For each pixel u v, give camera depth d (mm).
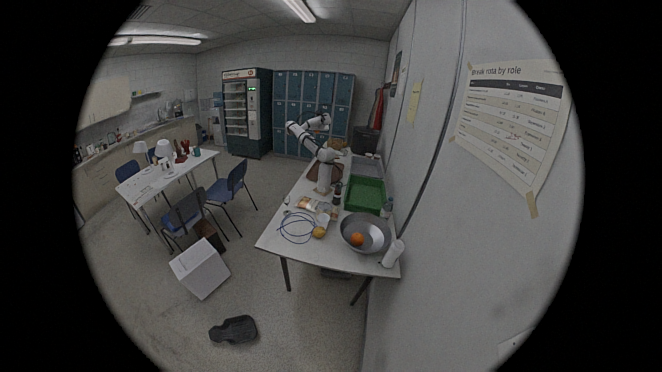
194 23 1311
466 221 385
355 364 710
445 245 460
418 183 821
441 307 352
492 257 246
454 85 504
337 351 803
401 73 1440
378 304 899
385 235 871
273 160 3347
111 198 1410
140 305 610
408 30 1167
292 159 3469
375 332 748
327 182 1196
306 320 1009
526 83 168
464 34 373
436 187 619
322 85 2633
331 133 3043
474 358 138
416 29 937
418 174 840
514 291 148
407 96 1213
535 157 169
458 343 210
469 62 386
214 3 986
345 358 754
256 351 719
